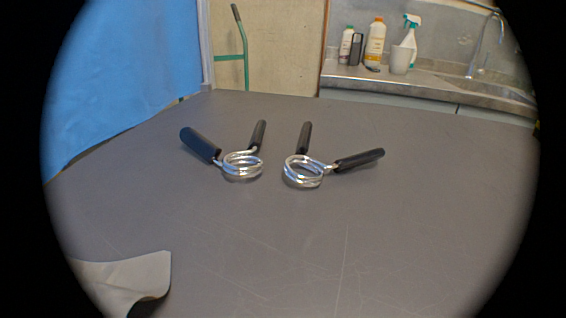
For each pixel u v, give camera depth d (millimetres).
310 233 245
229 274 197
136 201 269
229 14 1259
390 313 170
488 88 1069
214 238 232
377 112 626
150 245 216
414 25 999
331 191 311
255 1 1202
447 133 522
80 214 238
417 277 199
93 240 209
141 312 156
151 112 517
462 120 621
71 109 330
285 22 1230
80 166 324
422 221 265
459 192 318
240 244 227
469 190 323
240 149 402
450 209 285
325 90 842
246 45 1150
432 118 614
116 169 325
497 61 1085
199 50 695
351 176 345
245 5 1221
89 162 336
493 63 1096
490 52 1074
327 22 1192
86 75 346
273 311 171
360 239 240
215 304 172
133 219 243
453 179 348
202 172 334
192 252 214
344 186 322
